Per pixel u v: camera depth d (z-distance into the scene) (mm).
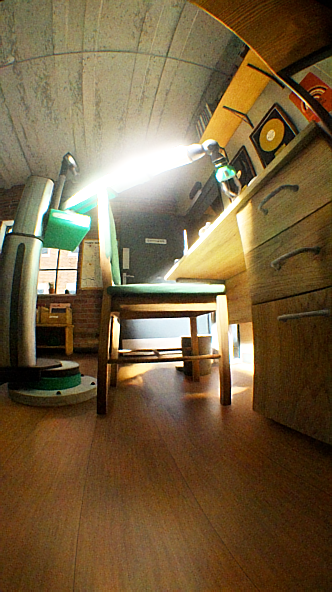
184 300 735
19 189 2854
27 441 372
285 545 85
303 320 375
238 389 855
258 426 465
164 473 311
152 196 3397
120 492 249
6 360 637
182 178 3031
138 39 768
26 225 765
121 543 132
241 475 272
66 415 589
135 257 2602
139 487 266
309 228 341
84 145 2341
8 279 683
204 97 1546
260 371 516
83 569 75
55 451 358
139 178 801
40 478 247
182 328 2597
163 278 2642
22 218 753
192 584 61
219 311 730
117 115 1874
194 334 1115
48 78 1055
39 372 704
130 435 484
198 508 203
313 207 318
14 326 680
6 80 829
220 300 738
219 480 270
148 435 486
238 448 374
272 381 461
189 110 1823
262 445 364
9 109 1278
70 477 273
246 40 143
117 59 1014
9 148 1949
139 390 954
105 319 686
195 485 265
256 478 252
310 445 299
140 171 756
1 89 913
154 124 2031
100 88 1398
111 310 701
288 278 421
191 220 2942
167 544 132
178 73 1249
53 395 668
